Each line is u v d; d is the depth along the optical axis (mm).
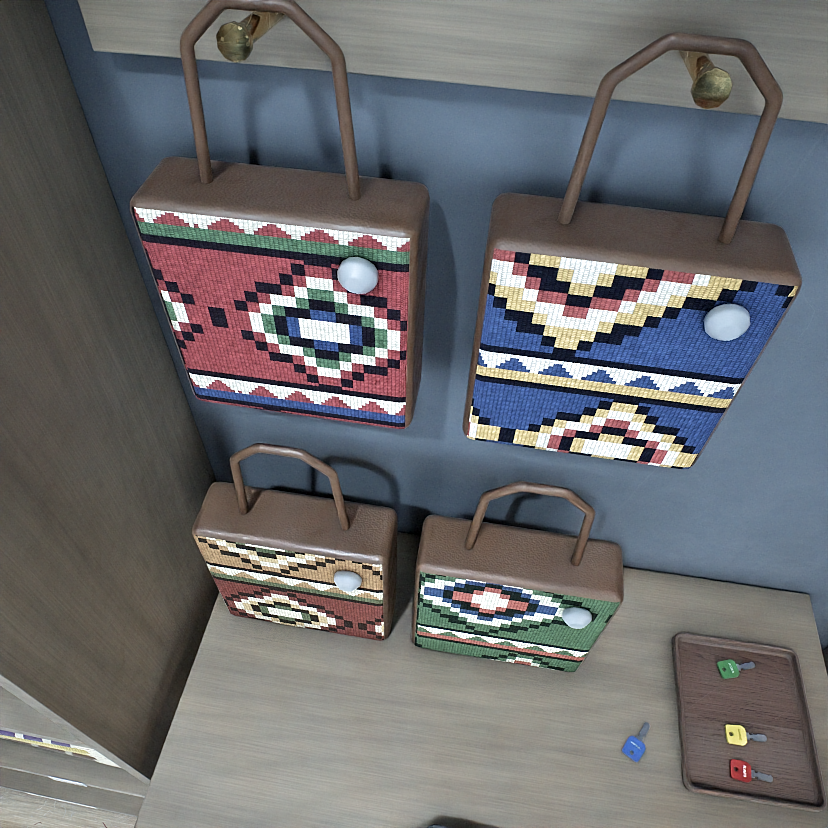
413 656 893
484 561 724
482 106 499
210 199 500
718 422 580
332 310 548
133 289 676
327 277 522
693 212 538
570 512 904
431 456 856
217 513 753
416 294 533
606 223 493
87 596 668
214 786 786
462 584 724
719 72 359
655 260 469
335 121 527
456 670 883
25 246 507
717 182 515
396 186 517
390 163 548
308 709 846
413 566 979
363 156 547
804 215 523
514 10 426
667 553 945
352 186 495
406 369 591
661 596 958
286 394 644
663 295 484
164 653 881
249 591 837
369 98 509
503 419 620
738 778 798
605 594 704
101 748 750
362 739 825
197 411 863
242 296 552
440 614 796
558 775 803
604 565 724
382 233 485
